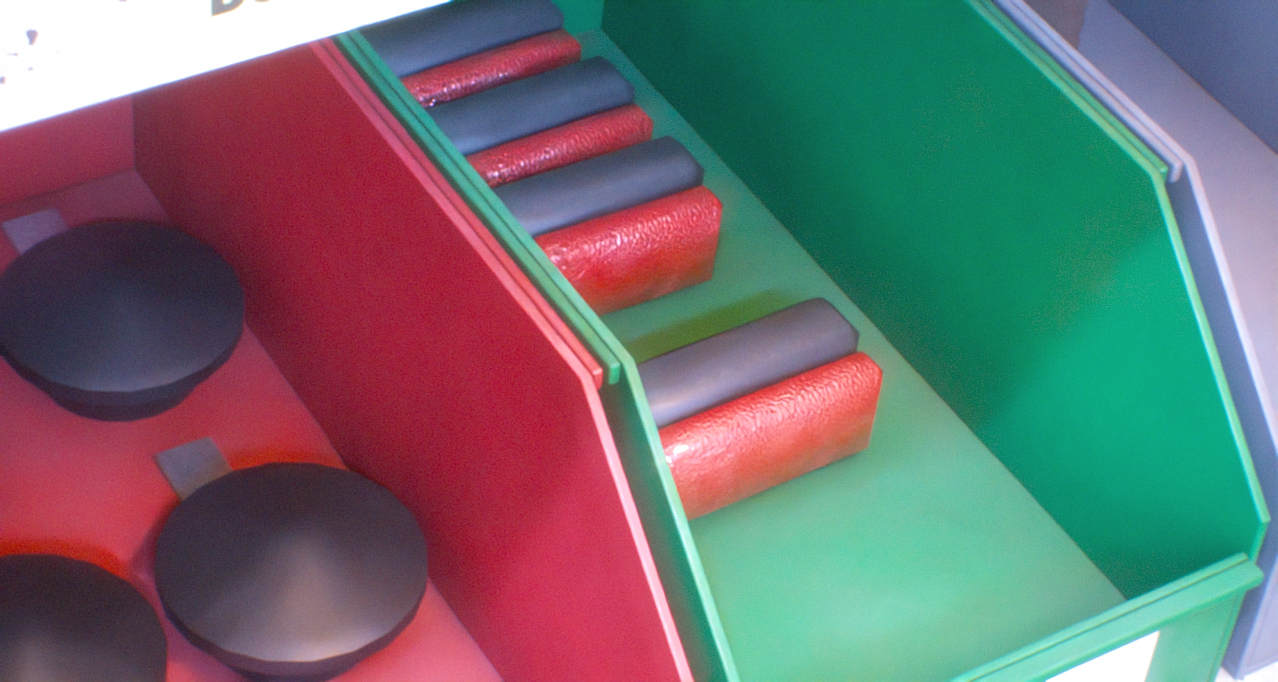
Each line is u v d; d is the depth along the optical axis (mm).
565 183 813
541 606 694
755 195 871
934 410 813
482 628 731
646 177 819
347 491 736
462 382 693
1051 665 685
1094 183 724
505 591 710
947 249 790
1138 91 925
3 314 774
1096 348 745
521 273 658
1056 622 761
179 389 767
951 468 798
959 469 798
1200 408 715
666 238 814
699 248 824
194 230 826
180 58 397
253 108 756
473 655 736
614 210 814
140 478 769
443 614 744
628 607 651
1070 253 742
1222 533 723
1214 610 724
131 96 838
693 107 887
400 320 714
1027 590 768
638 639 652
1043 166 740
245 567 713
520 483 682
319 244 746
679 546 644
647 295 825
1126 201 715
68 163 841
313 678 723
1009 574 771
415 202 684
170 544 721
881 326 832
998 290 775
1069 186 733
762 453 766
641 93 902
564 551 672
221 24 398
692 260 826
